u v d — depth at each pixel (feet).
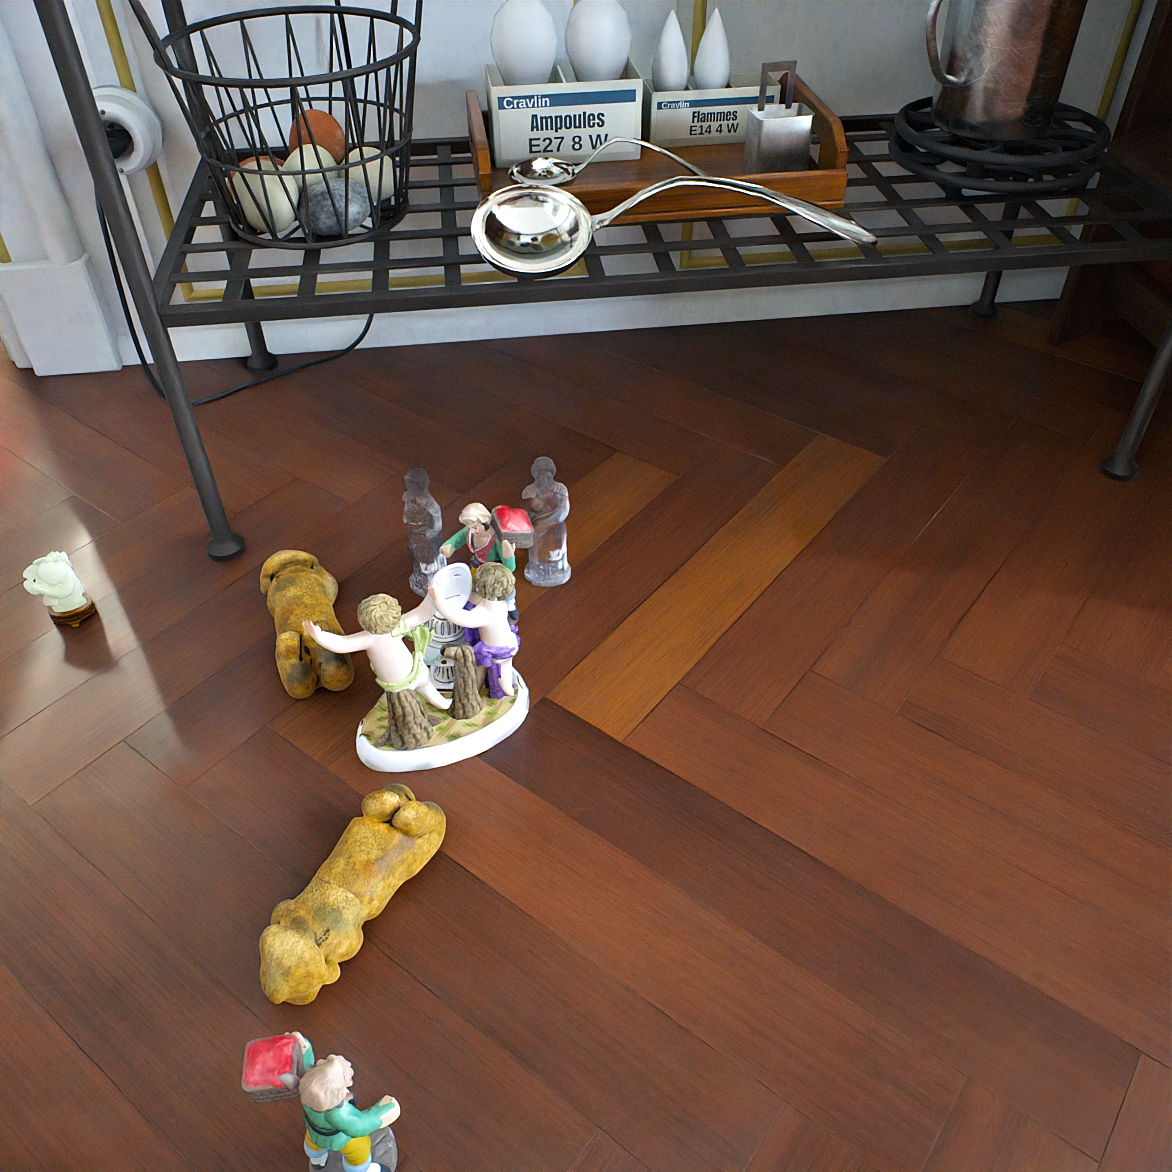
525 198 2.715
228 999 2.027
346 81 2.433
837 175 2.846
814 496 3.192
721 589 2.885
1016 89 2.805
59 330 3.631
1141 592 2.864
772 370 3.739
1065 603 2.834
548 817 2.333
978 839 2.283
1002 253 2.695
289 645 2.508
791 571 2.939
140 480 3.279
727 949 2.096
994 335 3.913
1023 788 2.383
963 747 2.474
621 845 2.279
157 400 3.622
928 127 3.269
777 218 2.895
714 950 2.095
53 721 2.552
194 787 2.401
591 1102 1.880
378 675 2.307
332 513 3.148
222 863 2.252
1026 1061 1.928
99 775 2.429
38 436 3.464
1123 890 2.188
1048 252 2.698
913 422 3.487
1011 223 2.834
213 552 2.974
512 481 3.261
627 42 2.963
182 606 2.851
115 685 2.638
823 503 3.166
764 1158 1.809
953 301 4.069
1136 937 2.109
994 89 2.817
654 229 2.848
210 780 2.416
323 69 3.281
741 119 3.182
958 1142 1.825
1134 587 2.879
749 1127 1.846
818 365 3.763
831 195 2.883
